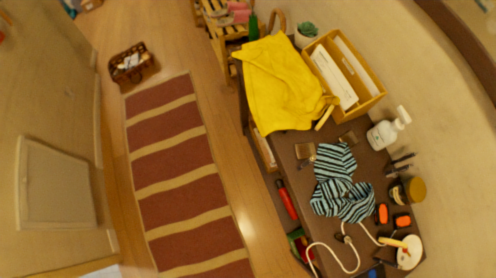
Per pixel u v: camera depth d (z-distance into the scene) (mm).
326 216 459
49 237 581
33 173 585
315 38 592
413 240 418
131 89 1529
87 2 1915
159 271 1060
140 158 1319
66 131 965
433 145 363
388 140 452
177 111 1448
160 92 1506
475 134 241
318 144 531
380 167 509
